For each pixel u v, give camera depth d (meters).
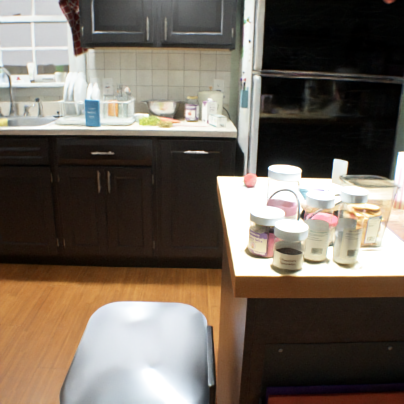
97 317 1.015
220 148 2.314
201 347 0.919
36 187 2.375
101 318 1.008
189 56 2.734
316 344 0.732
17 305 2.166
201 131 2.267
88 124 2.307
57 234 2.488
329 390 0.761
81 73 2.446
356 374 0.757
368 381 0.763
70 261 2.629
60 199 2.417
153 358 0.863
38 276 2.484
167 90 2.804
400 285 0.681
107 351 0.881
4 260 2.623
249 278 0.671
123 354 0.872
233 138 2.316
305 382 0.760
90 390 0.772
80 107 2.462
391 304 0.710
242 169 2.424
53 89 2.777
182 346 0.908
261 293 0.681
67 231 2.461
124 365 0.838
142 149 2.309
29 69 2.723
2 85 2.716
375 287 0.681
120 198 2.404
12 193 2.382
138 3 2.334
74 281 2.444
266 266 0.699
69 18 2.440
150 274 2.561
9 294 2.269
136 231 2.468
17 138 2.298
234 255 0.739
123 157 2.322
